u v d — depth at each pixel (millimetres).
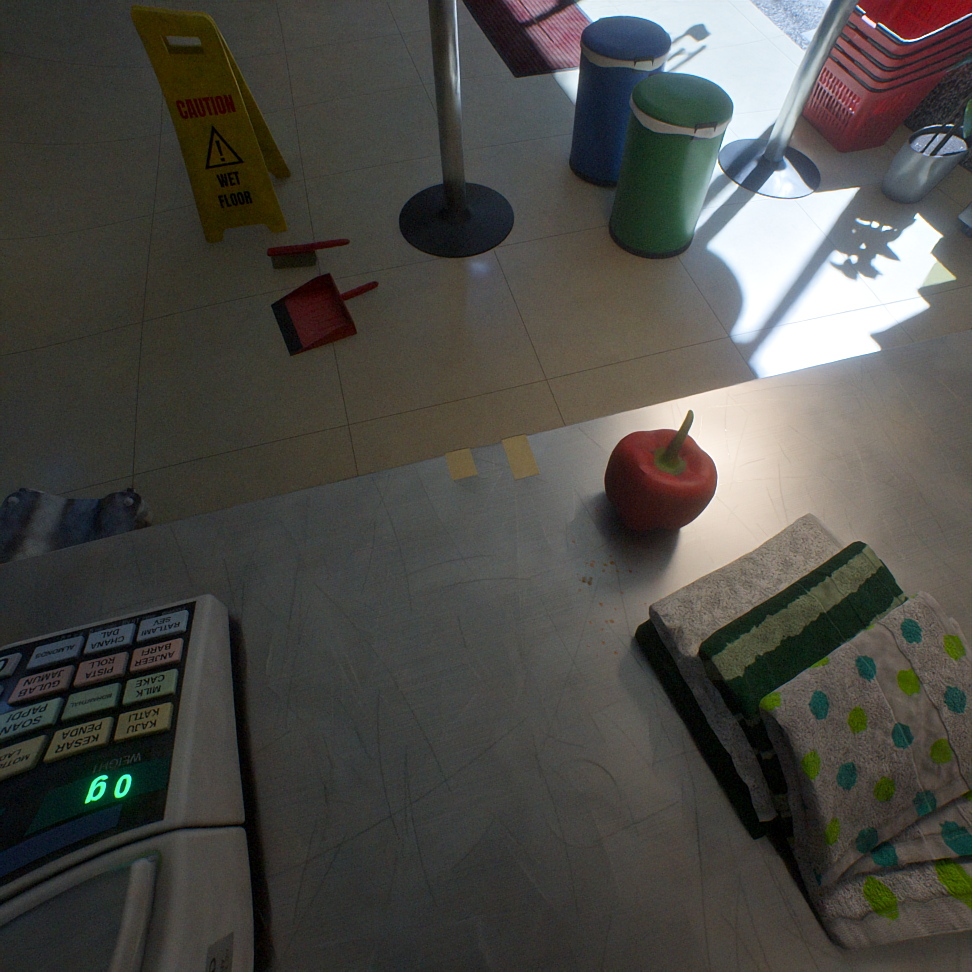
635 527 452
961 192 2122
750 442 522
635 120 1622
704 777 388
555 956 338
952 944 348
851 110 2157
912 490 496
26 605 450
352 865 364
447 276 1902
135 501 1356
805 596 394
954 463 509
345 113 2424
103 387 1688
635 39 1737
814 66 1859
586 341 1756
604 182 2117
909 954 344
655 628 419
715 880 356
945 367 566
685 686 399
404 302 1845
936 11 2158
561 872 361
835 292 1858
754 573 426
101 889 257
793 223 2035
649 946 340
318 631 440
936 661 366
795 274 1899
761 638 383
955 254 1957
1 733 333
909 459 512
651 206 1774
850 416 535
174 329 1799
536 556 468
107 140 2367
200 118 1723
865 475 504
